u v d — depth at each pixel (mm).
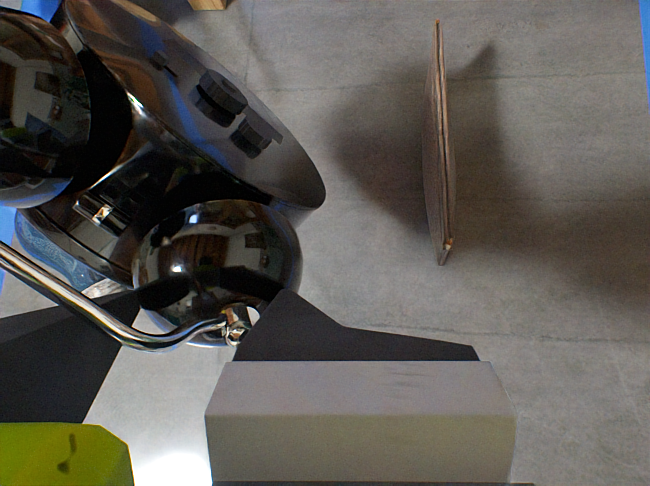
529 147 314
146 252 122
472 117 326
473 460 58
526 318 290
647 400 270
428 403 58
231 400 59
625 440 268
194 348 320
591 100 315
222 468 59
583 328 284
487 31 338
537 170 310
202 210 122
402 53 345
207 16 381
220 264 118
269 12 372
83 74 113
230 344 120
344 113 342
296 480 60
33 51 105
